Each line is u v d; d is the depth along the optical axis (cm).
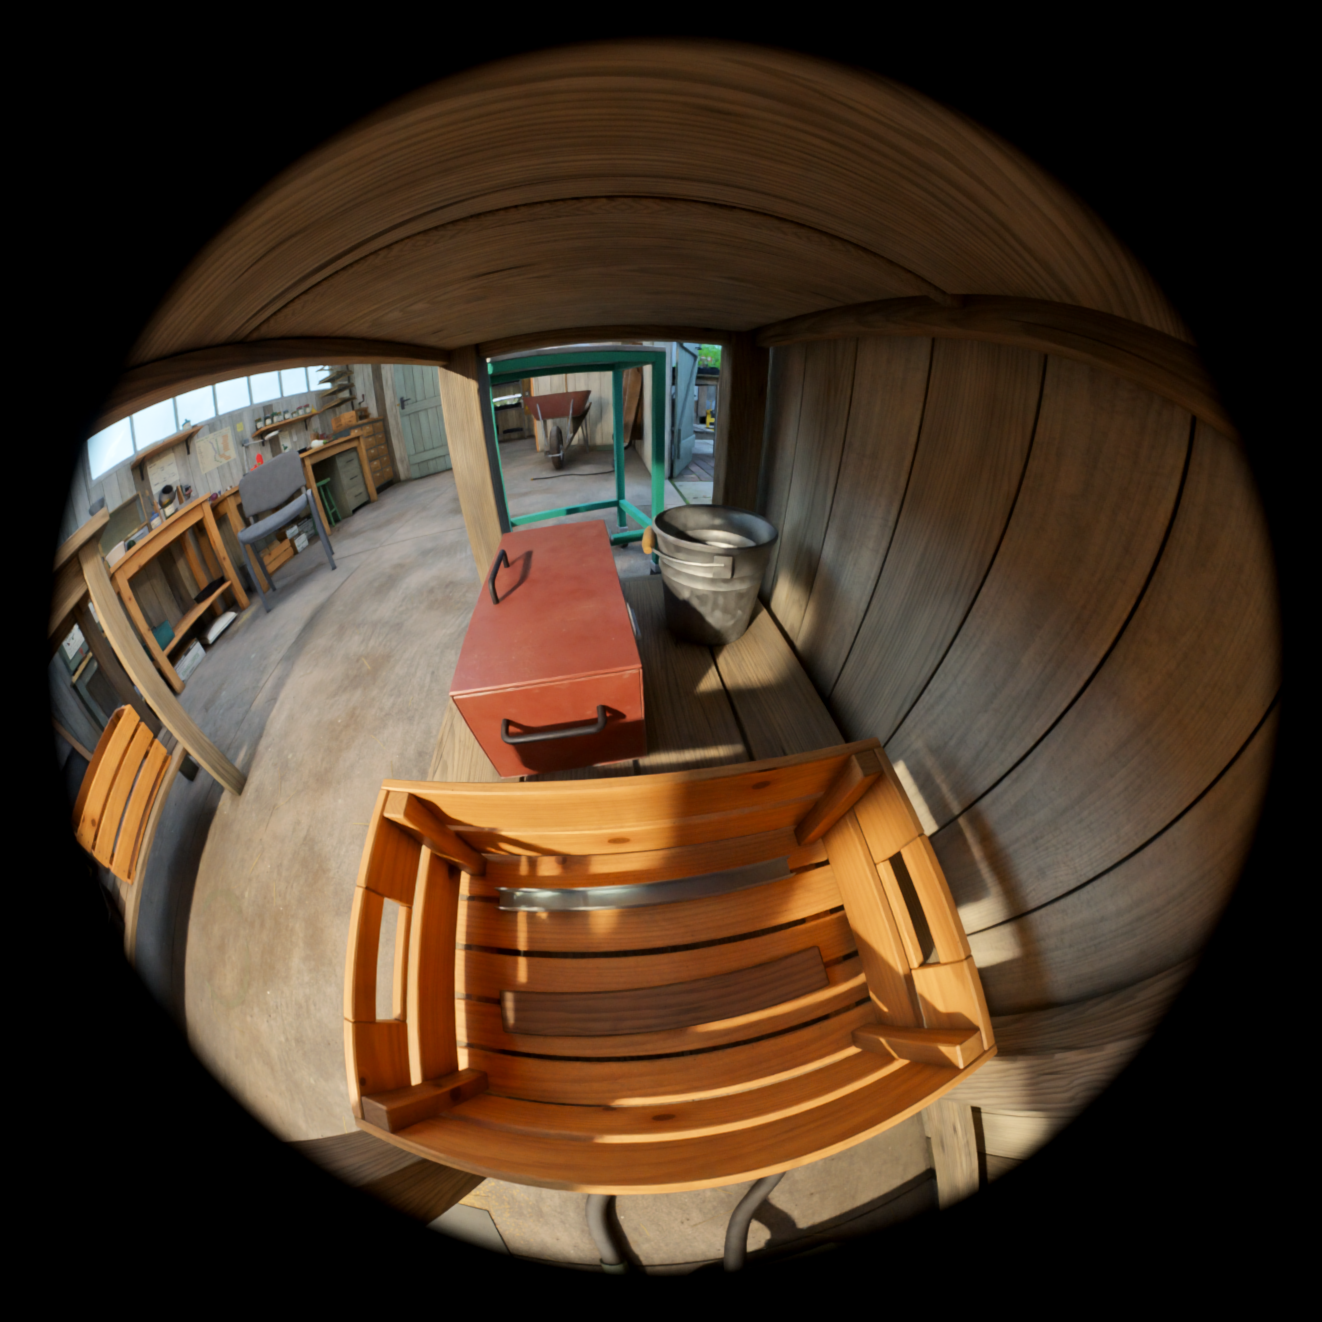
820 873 30.3
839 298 19.8
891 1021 14.5
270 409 120.4
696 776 22.9
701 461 282.0
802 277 17.1
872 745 24.4
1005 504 19.3
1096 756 12.0
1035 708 18.7
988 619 23.8
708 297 26.7
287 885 32.6
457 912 24.5
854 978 21.1
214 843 28.3
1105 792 10.4
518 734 34.9
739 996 20.7
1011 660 21.4
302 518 195.1
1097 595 12.0
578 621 37.5
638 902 28.6
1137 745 8.1
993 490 20.2
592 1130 7.9
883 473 34.5
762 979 21.8
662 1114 10.6
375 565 137.9
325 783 53.1
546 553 50.7
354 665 83.1
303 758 56.4
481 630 36.3
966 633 26.7
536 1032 17.1
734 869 29.9
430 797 21.1
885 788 22.4
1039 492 15.5
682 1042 18.0
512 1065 14.4
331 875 38.6
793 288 20.2
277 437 142.6
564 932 25.9
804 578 58.6
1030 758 18.8
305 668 80.9
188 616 73.7
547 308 27.9
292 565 159.4
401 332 20.9
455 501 210.9
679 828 28.5
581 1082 14.1
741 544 61.6
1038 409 12.6
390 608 106.7
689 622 56.9
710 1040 18.1
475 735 33.7
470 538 61.8
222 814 35.4
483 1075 12.3
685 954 24.8
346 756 59.7
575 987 21.8
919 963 14.8
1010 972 13.2
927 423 25.3
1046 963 9.7
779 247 12.6
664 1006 20.2
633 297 27.2
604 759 41.3
